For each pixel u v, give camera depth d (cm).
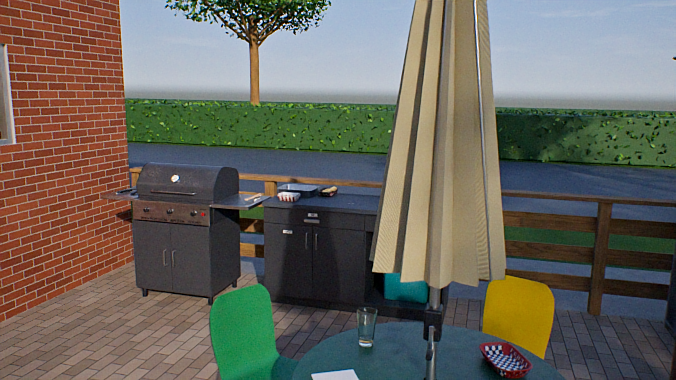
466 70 168.0
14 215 416.3
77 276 485.8
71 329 401.4
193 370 346.1
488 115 171.8
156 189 448.9
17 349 369.5
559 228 449.0
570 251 449.9
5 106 405.1
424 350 224.7
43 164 440.2
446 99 165.4
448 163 167.9
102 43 497.1
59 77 450.4
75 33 464.4
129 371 343.5
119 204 535.1
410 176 178.4
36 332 395.5
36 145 432.2
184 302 455.9
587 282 450.7
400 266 181.8
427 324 192.1
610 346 389.7
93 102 490.8
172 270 448.7
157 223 444.4
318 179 491.5
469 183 169.7
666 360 370.5
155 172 454.2
